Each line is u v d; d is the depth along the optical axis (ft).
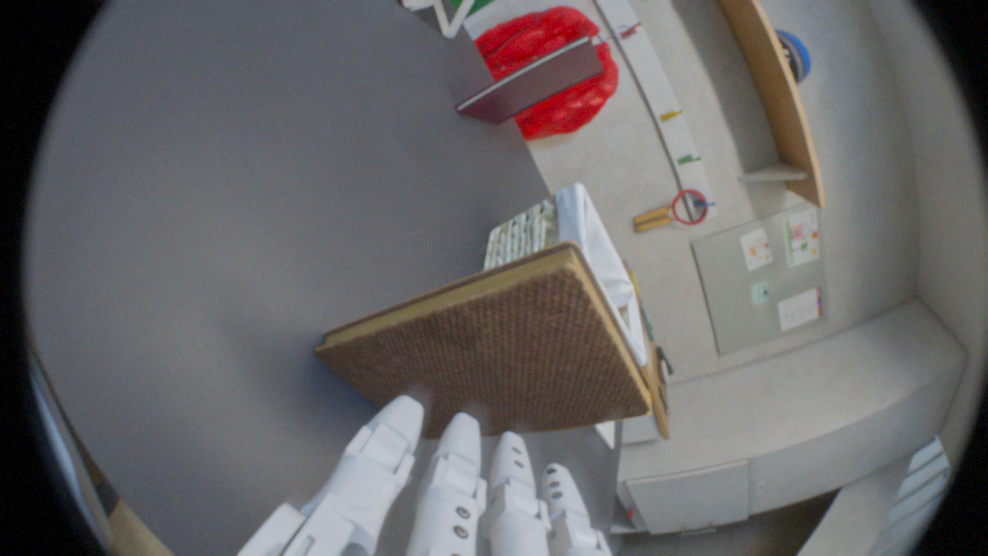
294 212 0.746
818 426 2.742
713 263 3.864
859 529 2.108
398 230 1.070
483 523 0.257
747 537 5.119
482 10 3.372
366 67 1.133
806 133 2.246
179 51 0.471
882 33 1.743
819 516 4.330
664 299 4.320
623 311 1.761
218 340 0.509
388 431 0.256
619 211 4.028
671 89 3.181
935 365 1.890
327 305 0.766
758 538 4.925
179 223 0.481
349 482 0.172
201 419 0.428
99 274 0.309
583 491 1.621
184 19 0.467
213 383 0.474
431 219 1.242
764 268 3.656
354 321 0.666
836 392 2.904
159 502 0.287
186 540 0.293
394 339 0.582
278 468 0.524
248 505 0.435
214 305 0.520
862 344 3.108
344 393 0.728
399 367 0.642
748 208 3.486
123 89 0.343
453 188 1.442
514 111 2.021
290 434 0.577
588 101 3.251
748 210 3.495
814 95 2.627
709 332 4.303
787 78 2.109
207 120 0.557
